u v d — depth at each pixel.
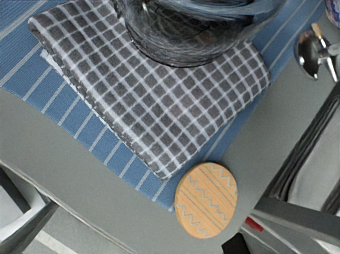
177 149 0.216
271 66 0.339
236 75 0.230
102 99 0.177
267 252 1.107
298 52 0.347
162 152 0.209
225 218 0.321
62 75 0.193
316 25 0.334
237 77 0.230
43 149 0.216
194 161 0.301
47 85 0.209
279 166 0.363
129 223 0.271
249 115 0.330
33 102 0.205
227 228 0.332
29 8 0.194
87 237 1.025
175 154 0.217
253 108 0.332
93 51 0.169
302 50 0.350
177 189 0.286
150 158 0.204
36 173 0.214
